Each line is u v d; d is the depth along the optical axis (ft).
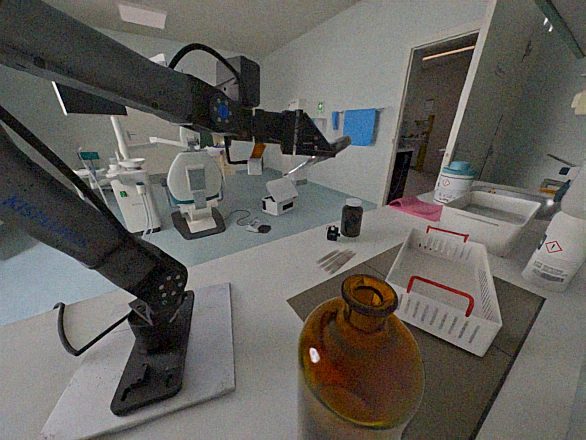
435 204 3.093
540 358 1.032
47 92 11.179
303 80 13.173
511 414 0.829
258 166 1.238
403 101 8.526
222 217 9.559
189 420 0.811
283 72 14.739
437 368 0.986
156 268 0.890
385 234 2.225
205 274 1.614
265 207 10.187
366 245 2.018
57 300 5.051
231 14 10.106
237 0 8.971
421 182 15.984
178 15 10.196
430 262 1.728
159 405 0.827
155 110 0.804
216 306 1.286
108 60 0.626
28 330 1.162
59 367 0.985
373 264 1.733
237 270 1.661
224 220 9.400
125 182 7.167
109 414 0.799
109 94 0.688
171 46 13.285
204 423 0.803
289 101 14.917
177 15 10.196
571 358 1.031
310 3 9.176
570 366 0.996
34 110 11.145
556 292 1.448
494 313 1.022
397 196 11.401
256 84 1.155
